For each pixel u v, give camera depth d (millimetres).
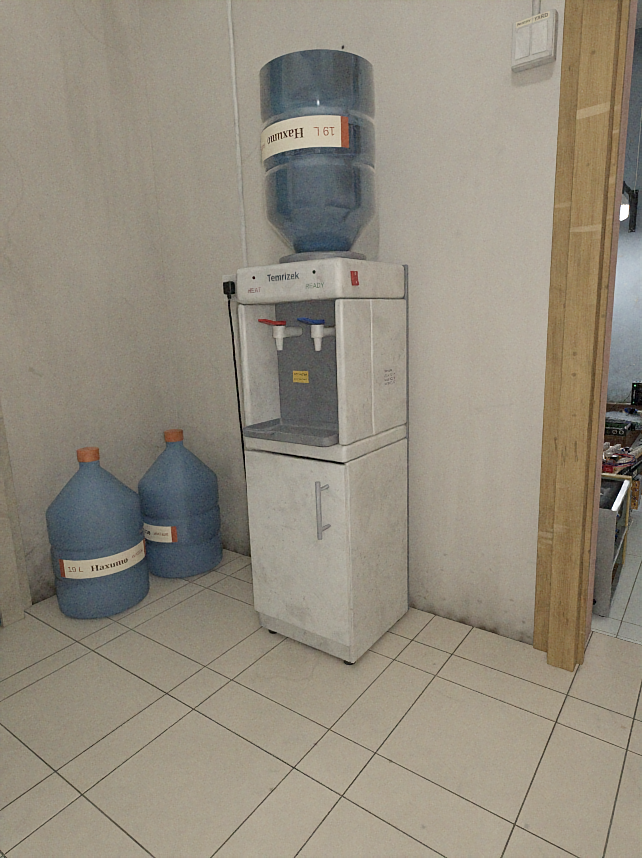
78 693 1345
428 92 1369
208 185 1860
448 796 1023
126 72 1884
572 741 1143
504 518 1453
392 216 1485
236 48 1689
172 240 2014
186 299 2028
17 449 1699
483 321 1390
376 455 1383
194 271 1976
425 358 1503
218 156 1810
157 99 1928
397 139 1438
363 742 1158
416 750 1132
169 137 1927
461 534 1536
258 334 1428
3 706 1311
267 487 1426
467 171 1347
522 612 1472
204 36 1754
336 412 1414
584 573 1339
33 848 954
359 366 1280
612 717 1206
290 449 1360
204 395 2066
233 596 1786
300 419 1482
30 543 1759
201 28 1755
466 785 1045
